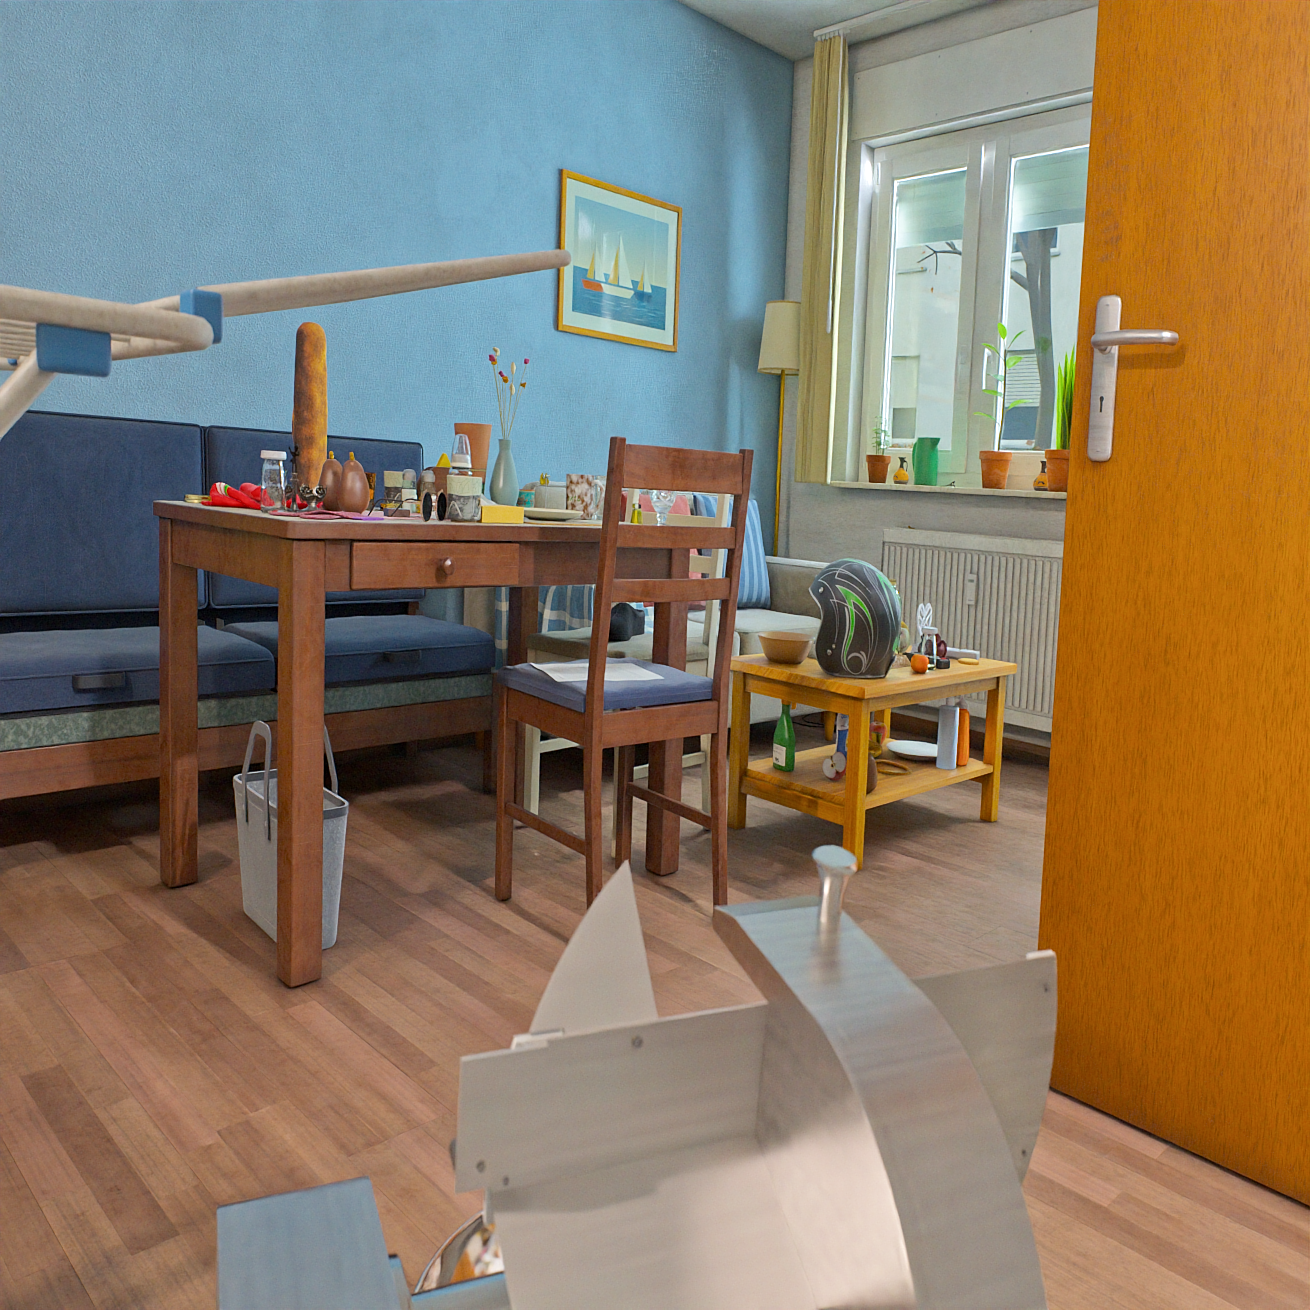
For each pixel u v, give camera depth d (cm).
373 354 384.6
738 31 502.7
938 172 489.0
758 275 528.2
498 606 394.6
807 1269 51.0
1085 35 428.8
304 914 218.9
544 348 438.6
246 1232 65.4
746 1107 55.2
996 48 456.1
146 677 278.5
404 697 334.9
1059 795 195.0
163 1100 178.6
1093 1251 155.9
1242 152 170.0
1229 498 173.0
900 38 490.6
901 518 498.3
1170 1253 156.5
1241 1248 158.6
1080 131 440.7
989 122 470.4
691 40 483.1
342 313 374.9
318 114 362.9
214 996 214.2
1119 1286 149.2
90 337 68.5
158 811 323.4
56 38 306.3
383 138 380.5
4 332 83.1
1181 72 176.1
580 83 440.7
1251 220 169.4
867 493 511.3
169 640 260.2
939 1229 44.8
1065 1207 165.4
